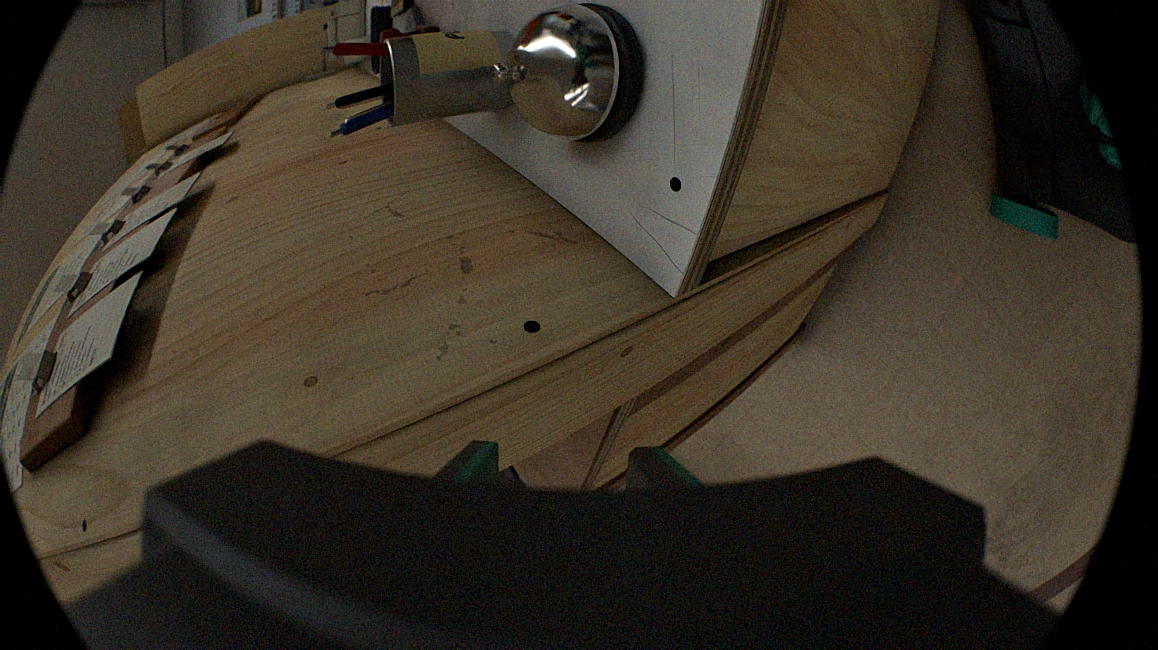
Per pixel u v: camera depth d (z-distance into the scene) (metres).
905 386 0.700
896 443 0.743
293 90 0.766
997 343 0.413
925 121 0.444
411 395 0.139
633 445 0.512
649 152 0.171
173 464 0.086
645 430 0.491
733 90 0.118
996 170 0.313
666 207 0.176
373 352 0.151
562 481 0.476
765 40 0.100
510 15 0.213
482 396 0.151
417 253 0.204
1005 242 0.346
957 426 0.543
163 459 0.085
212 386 0.119
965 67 0.268
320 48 0.869
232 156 0.348
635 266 0.215
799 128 0.182
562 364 0.170
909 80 0.294
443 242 0.213
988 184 0.348
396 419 0.130
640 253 0.205
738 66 0.111
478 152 0.323
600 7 0.137
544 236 0.227
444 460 0.166
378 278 0.185
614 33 0.137
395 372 0.146
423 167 0.292
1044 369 0.264
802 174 0.228
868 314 0.772
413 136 0.355
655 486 0.068
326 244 0.204
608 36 0.133
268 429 0.114
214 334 0.140
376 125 0.392
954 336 0.537
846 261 0.791
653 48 0.139
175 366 0.119
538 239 0.224
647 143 0.169
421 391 0.141
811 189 0.260
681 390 0.462
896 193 0.595
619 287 0.200
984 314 0.443
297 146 0.347
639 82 0.150
